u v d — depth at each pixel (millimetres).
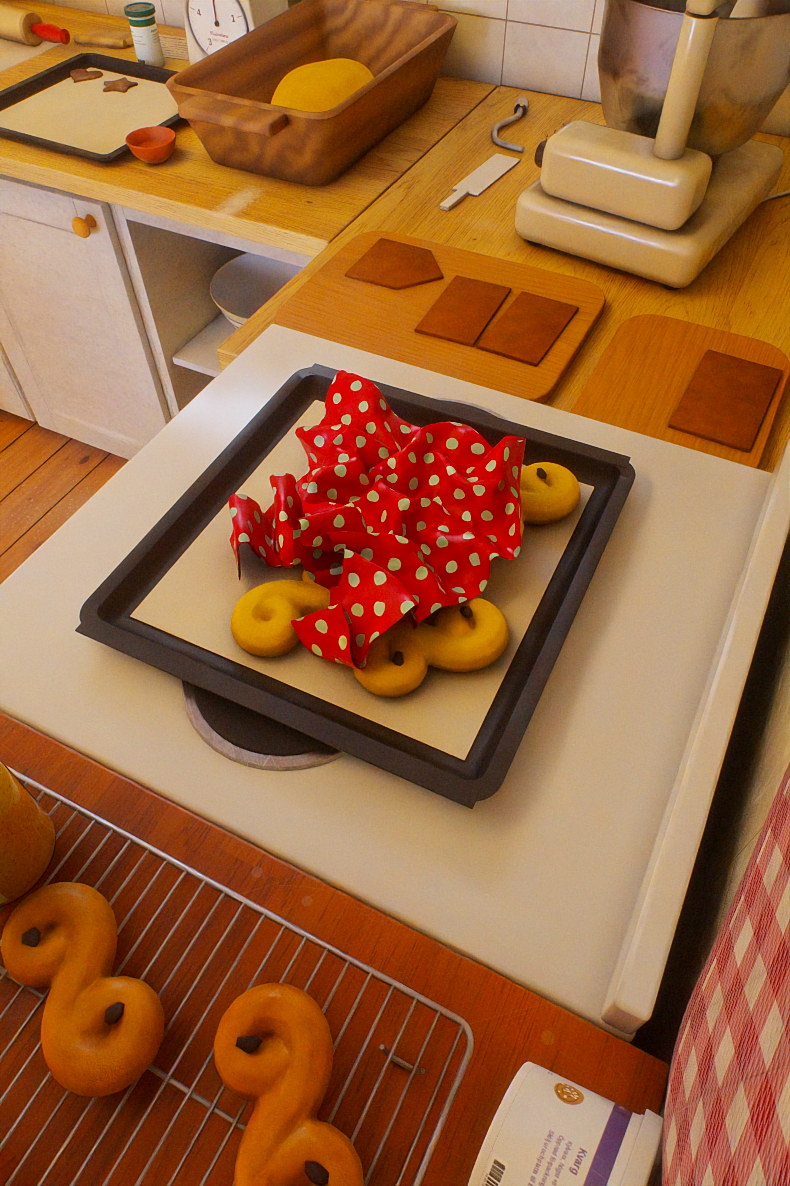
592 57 1367
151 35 1488
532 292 1009
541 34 1378
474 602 593
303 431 687
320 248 1143
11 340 1747
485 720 560
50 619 633
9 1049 441
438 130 1348
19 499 1948
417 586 580
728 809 563
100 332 1593
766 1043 165
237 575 642
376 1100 424
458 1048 438
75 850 509
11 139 1346
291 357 841
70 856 507
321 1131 382
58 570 664
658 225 978
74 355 1690
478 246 1115
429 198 1202
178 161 1288
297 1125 384
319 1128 383
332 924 479
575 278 1028
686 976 489
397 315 981
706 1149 179
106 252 1411
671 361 918
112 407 1764
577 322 968
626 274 1066
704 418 849
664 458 739
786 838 197
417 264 1045
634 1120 362
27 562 670
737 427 839
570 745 560
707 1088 190
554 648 579
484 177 1233
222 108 1131
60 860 505
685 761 519
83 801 530
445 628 581
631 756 554
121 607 622
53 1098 426
